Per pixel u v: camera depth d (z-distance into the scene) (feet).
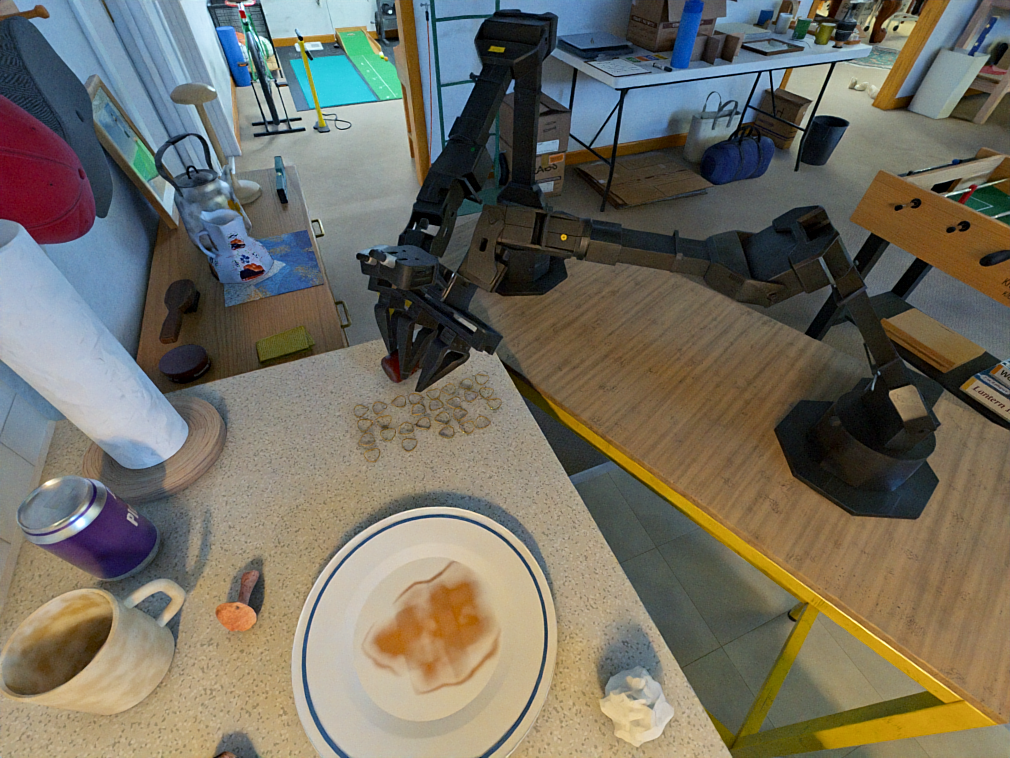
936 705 1.768
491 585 1.576
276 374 2.258
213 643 1.469
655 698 1.254
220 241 3.300
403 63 8.634
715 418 2.445
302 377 2.246
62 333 1.382
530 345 2.813
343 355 2.351
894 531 2.029
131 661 1.265
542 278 3.232
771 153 10.188
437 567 1.619
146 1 6.437
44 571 1.615
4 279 1.224
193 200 3.467
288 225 4.047
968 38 12.825
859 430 2.063
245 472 1.888
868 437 2.037
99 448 1.882
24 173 1.813
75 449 1.956
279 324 3.159
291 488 1.841
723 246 1.624
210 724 1.329
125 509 1.505
